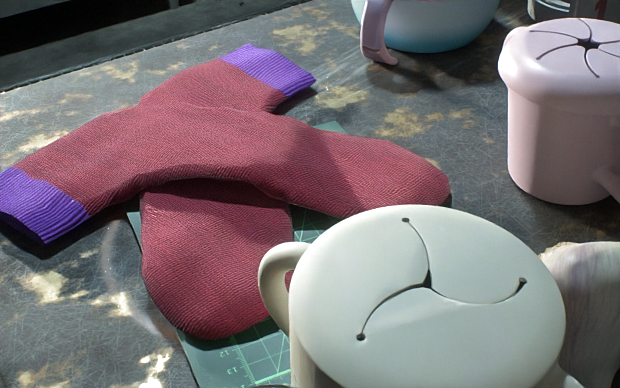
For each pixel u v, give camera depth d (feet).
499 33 1.803
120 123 1.474
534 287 0.790
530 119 1.224
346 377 0.720
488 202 1.320
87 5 8.669
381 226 0.852
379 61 1.691
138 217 1.302
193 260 1.151
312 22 1.883
